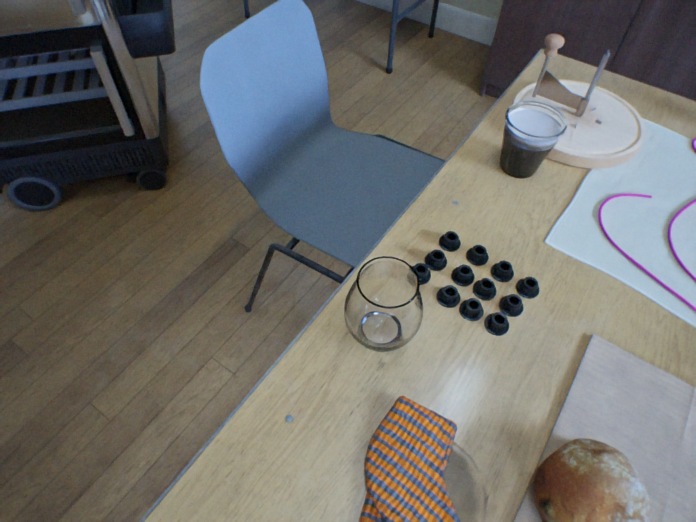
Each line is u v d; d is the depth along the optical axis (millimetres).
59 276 1473
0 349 1318
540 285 611
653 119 834
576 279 618
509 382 530
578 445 445
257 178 1067
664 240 660
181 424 1204
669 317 585
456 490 461
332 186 1121
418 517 437
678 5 1459
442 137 1920
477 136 793
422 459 467
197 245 1558
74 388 1255
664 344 562
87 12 1190
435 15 2309
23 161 1465
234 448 482
